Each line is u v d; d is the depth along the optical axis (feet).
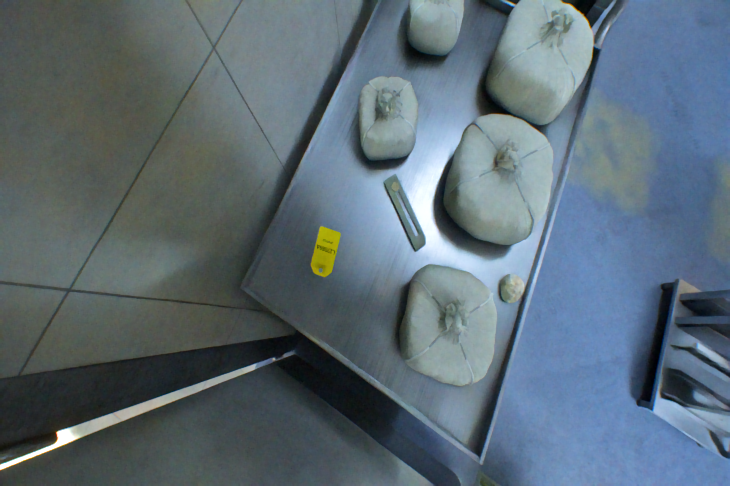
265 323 2.845
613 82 5.271
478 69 2.138
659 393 3.984
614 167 4.946
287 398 2.797
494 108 2.072
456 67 2.145
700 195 4.820
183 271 1.462
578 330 4.433
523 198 1.574
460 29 2.211
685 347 4.002
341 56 2.265
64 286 0.951
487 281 1.831
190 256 1.471
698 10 5.545
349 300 1.824
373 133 1.759
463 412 1.685
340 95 2.117
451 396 1.703
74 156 0.845
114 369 1.259
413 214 1.898
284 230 1.922
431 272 1.553
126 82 0.903
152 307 1.353
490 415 1.645
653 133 5.057
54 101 0.759
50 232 0.858
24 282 0.842
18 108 0.701
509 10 2.202
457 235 1.894
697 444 4.099
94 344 1.135
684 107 5.145
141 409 4.326
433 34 1.987
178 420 1.625
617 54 5.385
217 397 2.068
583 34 1.776
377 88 1.805
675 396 3.827
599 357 4.351
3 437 0.935
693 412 3.796
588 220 4.771
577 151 5.017
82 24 0.755
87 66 0.797
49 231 0.855
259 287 1.851
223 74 1.246
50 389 1.021
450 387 1.713
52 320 0.954
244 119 1.476
